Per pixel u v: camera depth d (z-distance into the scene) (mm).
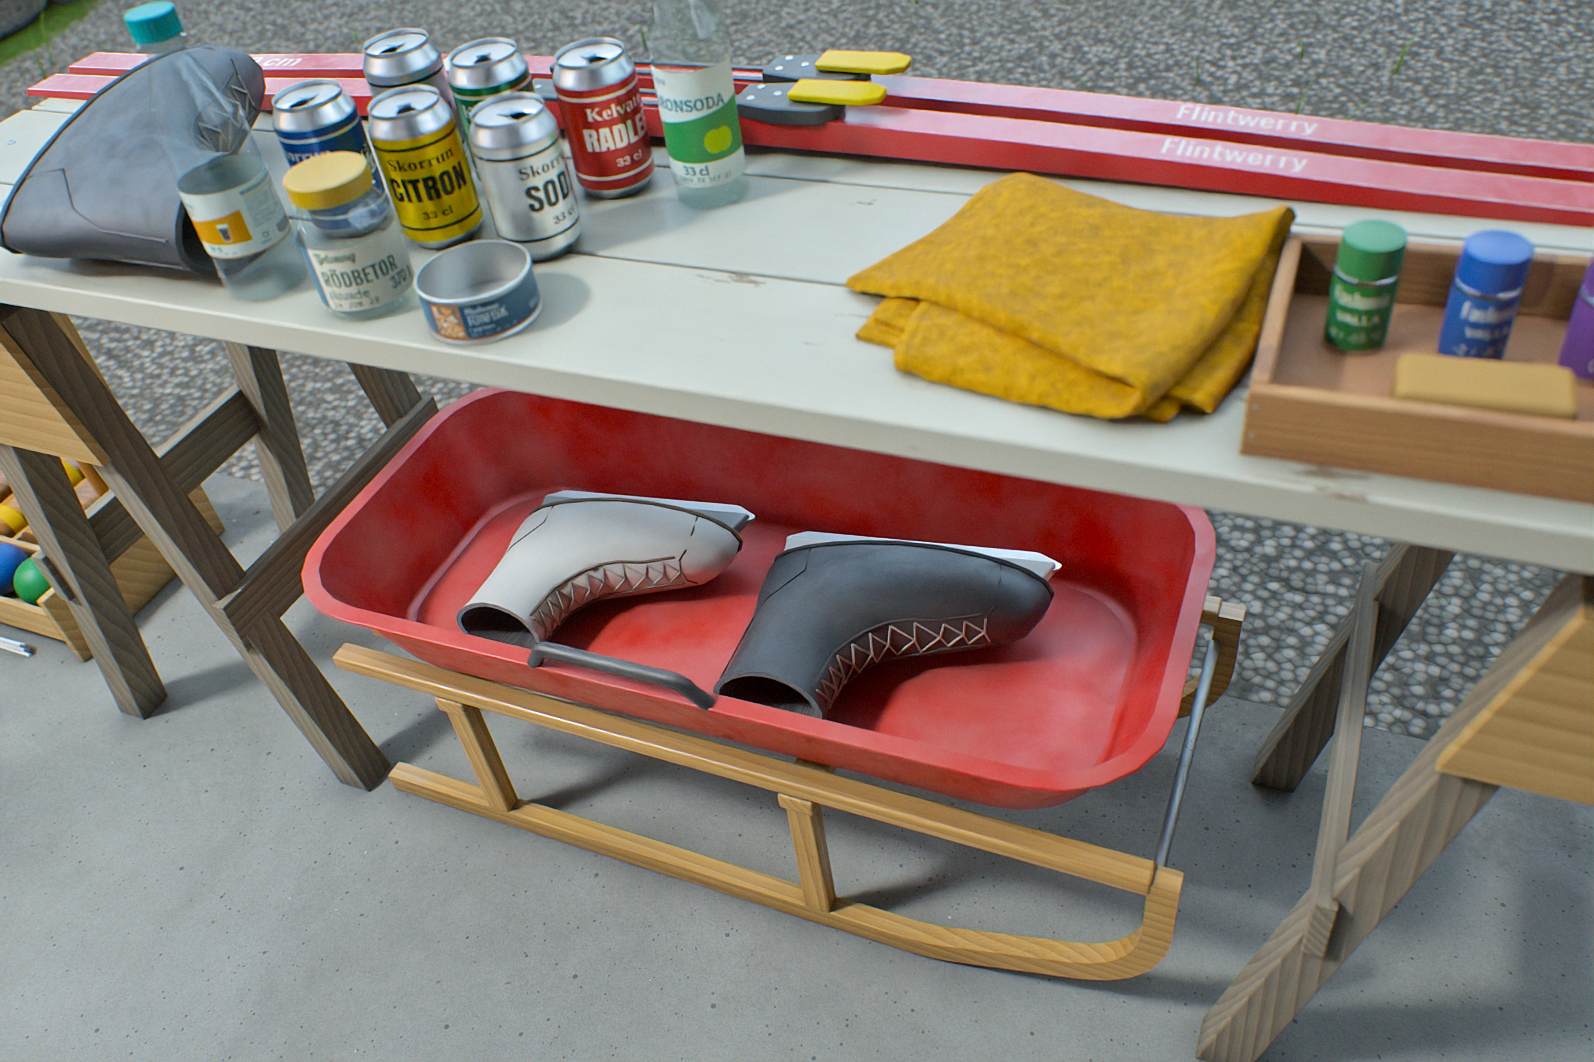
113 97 1096
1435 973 1249
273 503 1866
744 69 1150
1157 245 857
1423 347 786
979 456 791
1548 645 746
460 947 1395
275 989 1383
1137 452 752
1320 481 715
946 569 1236
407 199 1004
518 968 1368
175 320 1031
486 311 907
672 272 969
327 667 1740
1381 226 754
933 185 1023
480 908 1429
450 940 1403
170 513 1340
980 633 1230
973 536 1373
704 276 959
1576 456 663
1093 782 1020
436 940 1405
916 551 1262
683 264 978
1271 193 943
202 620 1842
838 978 1317
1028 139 1000
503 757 1587
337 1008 1358
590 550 1351
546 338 920
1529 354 769
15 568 1821
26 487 1394
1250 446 733
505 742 1605
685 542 1335
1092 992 1275
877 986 1306
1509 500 687
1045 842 1123
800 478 1430
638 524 1353
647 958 1359
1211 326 774
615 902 1415
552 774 1558
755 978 1328
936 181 1028
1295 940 1035
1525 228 880
